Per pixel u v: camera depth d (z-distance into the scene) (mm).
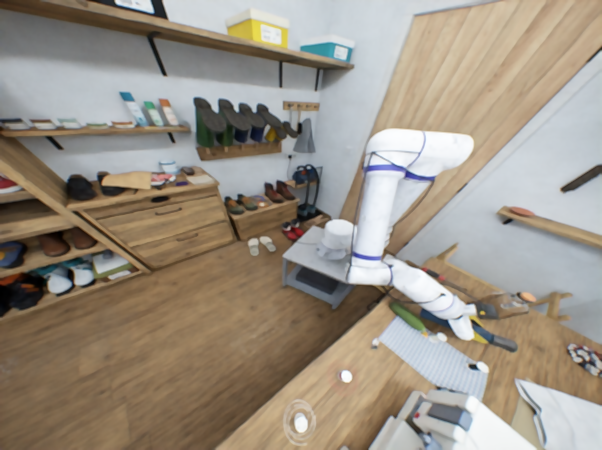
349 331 656
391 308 717
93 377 978
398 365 581
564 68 753
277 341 1182
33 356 1033
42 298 1243
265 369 1058
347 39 1271
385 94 1270
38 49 771
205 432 850
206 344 1140
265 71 1285
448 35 934
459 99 1017
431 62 1026
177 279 1505
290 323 1280
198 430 853
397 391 528
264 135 1612
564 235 882
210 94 1200
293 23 1189
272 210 1854
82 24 787
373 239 595
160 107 1107
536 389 542
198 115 1065
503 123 944
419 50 1038
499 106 926
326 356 587
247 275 1586
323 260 1092
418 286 499
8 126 787
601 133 762
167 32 799
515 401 528
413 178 621
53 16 712
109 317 1229
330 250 1049
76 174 1055
